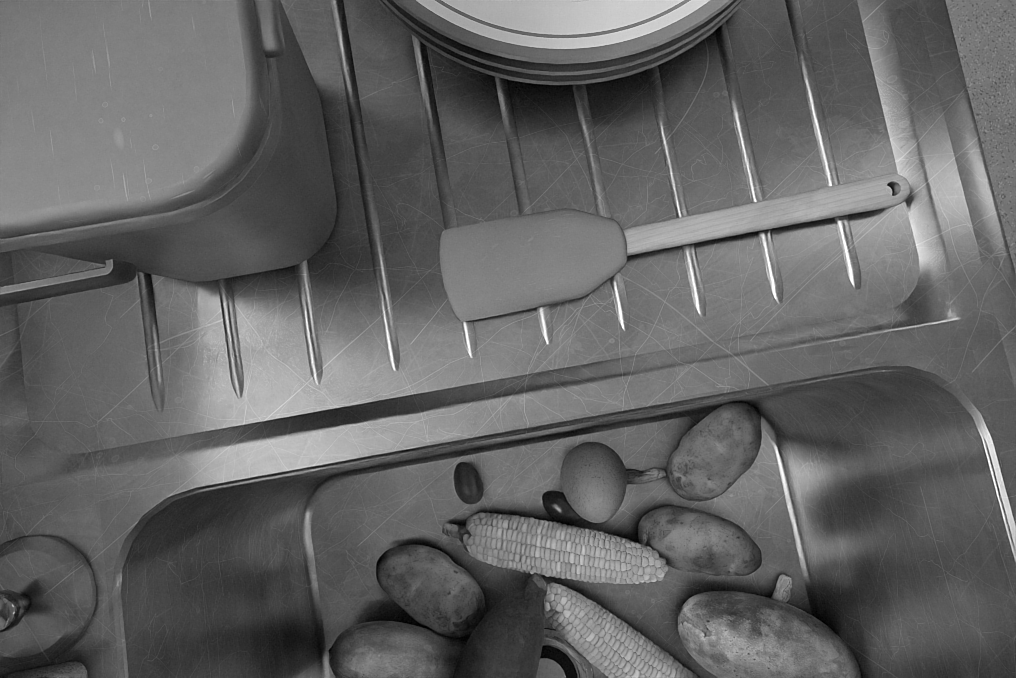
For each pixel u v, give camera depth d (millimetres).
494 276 384
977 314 386
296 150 301
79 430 389
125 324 396
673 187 400
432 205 402
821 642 564
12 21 232
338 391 390
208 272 369
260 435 382
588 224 385
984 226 390
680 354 388
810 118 406
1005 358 383
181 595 431
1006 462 376
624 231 387
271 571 560
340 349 393
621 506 642
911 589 475
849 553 552
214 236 298
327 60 413
